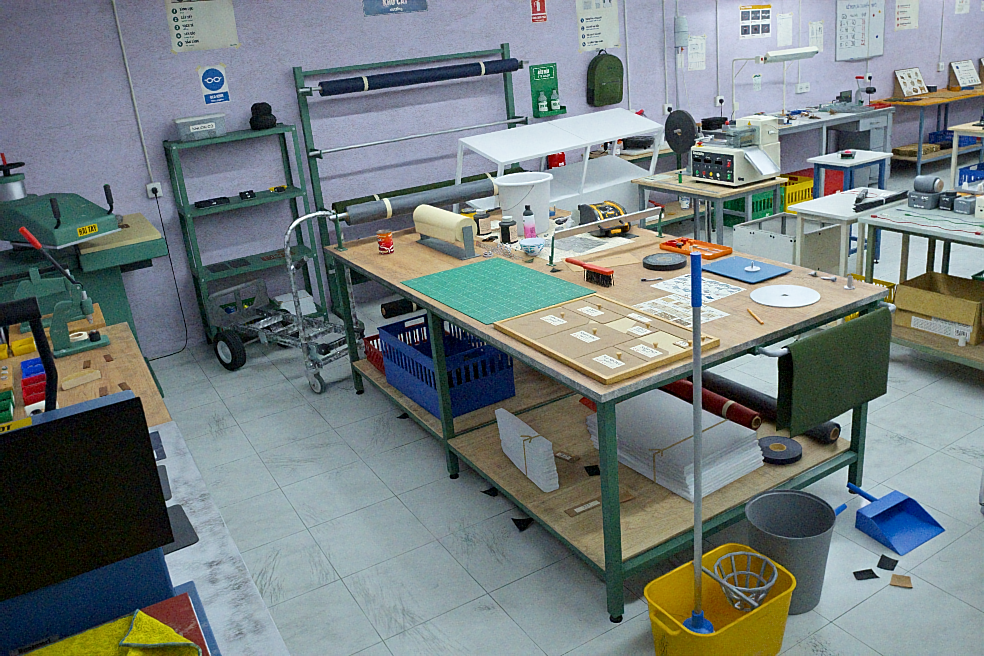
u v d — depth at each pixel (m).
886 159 7.646
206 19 5.050
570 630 2.587
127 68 4.875
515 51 6.214
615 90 6.586
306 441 4.024
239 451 3.987
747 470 2.998
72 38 4.698
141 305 5.284
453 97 6.049
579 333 2.682
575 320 2.803
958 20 8.943
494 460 3.274
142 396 2.696
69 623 1.345
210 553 1.710
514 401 3.775
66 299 4.344
